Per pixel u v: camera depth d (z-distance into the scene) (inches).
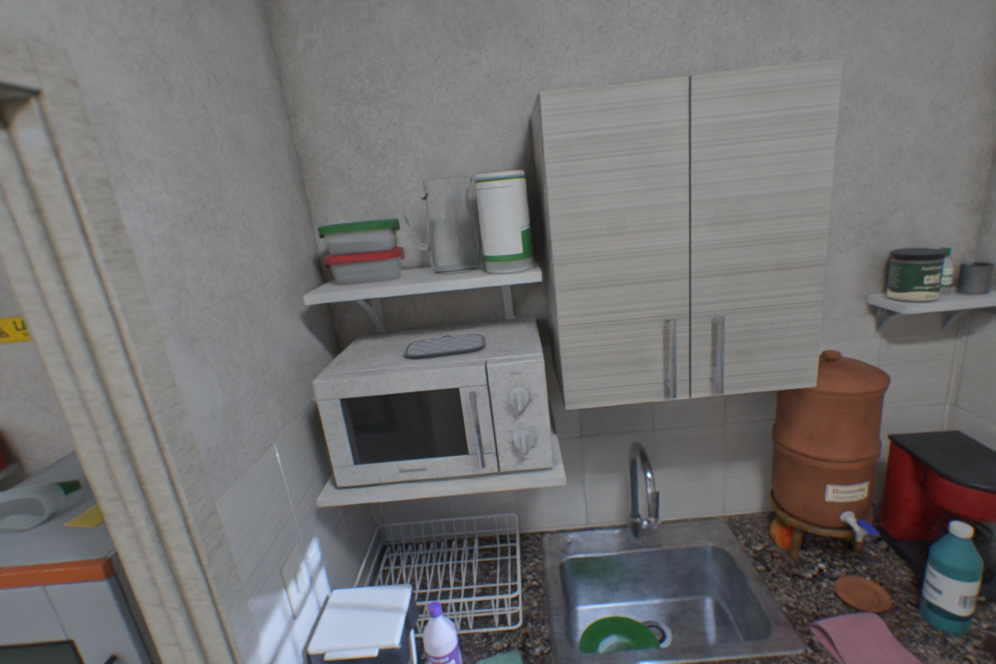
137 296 24.79
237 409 33.02
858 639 41.64
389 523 58.89
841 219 48.85
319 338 47.52
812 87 34.57
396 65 44.66
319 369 46.79
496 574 53.33
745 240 37.65
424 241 49.27
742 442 55.98
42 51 20.94
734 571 51.88
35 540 36.05
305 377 43.65
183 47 31.22
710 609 54.14
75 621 33.95
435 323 51.76
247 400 34.30
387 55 44.42
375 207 48.29
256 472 34.41
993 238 47.88
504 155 46.95
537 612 48.06
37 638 34.36
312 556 41.39
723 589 54.38
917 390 54.21
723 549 53.59
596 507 58.40
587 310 39.19
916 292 46.45
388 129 46.22
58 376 24.37
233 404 32.64
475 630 45.69
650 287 38.67
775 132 35.41
